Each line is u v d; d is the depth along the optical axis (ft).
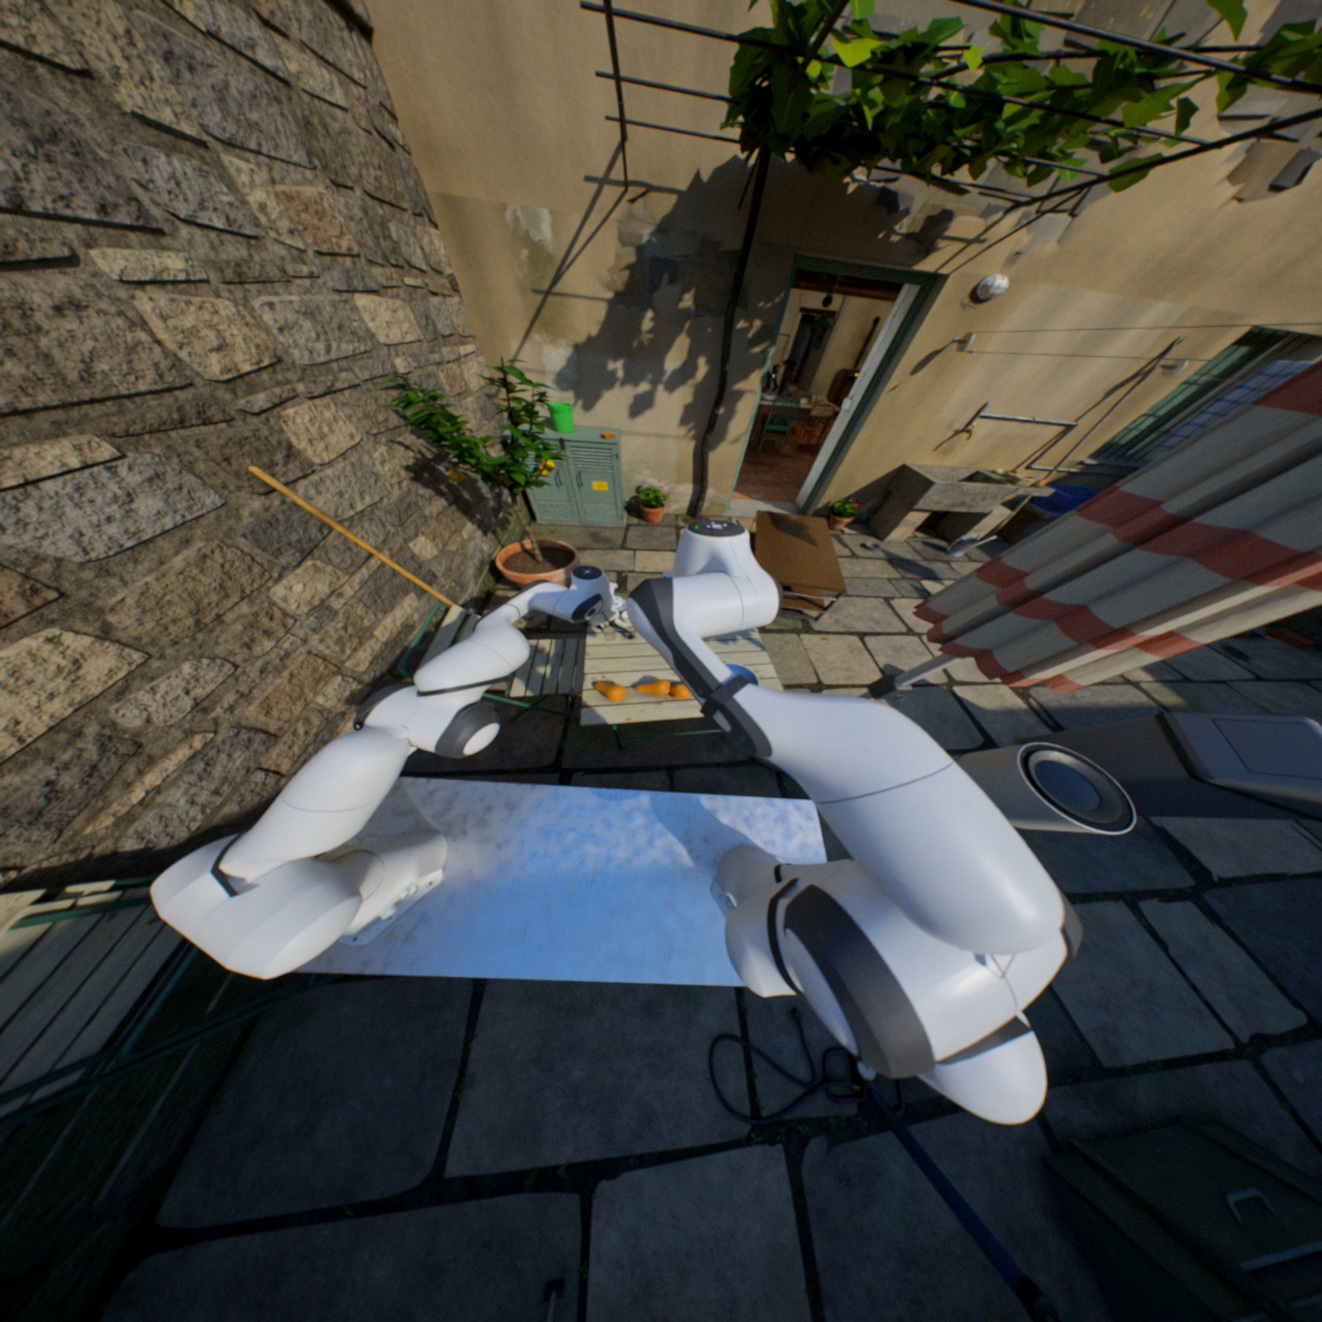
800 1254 2.485
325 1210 2.449
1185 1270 2.201
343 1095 2.793
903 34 3.104
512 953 1.985
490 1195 2.543
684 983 1.958
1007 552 1.813
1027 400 8.463
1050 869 4.484
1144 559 1.294
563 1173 2.630
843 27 4.226
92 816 2.136
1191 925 4.171
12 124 1.819
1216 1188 2.565
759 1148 2.787
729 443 9.096
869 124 3.818
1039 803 2.369
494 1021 3.145
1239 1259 2.185
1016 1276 1.784
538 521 9.848
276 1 3.094
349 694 3.942
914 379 7.902
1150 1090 3.191
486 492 7.249
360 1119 2.721
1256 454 1.064
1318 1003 3.747
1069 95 3.427
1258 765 3.495
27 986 1.777
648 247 5.829
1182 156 3.798
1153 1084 3.220
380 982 3.257
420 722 1.589
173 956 2.513
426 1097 2.821
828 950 0.671
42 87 1.929
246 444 2.895
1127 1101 3.132
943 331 7.100
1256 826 5.165
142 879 2.198
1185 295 6.754
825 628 7.647
